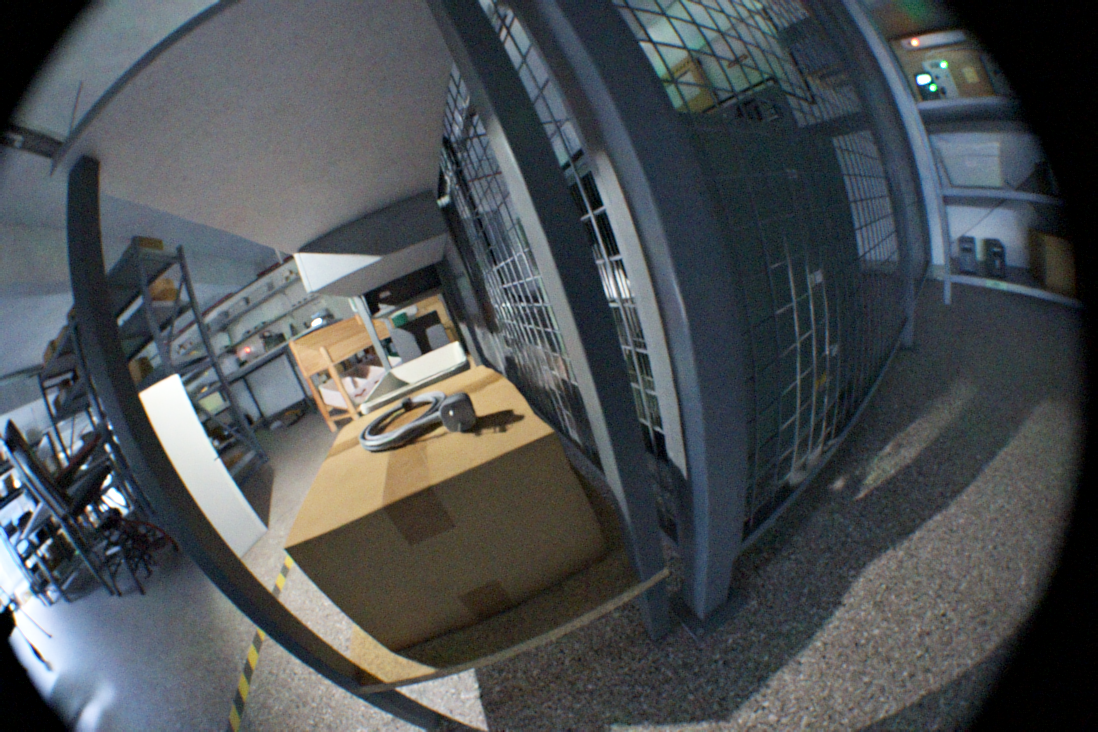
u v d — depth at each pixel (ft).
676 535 1.286
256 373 11.782
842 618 0.683
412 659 0.880
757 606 1.029
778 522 1.385
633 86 0.515
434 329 5.342
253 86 0.526
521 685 1.126
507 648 0.866
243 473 6.660
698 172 0.646
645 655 1.083
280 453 7.111
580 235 0.631
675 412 0.857
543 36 0.531
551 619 0.935
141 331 4.482
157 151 0.438
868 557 0.824
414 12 0.557
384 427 1.500
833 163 1.226
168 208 0.737
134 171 0.410
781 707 0.523
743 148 0.991
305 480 4.688
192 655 1.207
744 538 1.084
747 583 1.173
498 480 0.904
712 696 0.745
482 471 0.883
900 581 0.578
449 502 0.867
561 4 0.419
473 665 0.848
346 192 1.787
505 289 2.764
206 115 0.490
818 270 1.287
